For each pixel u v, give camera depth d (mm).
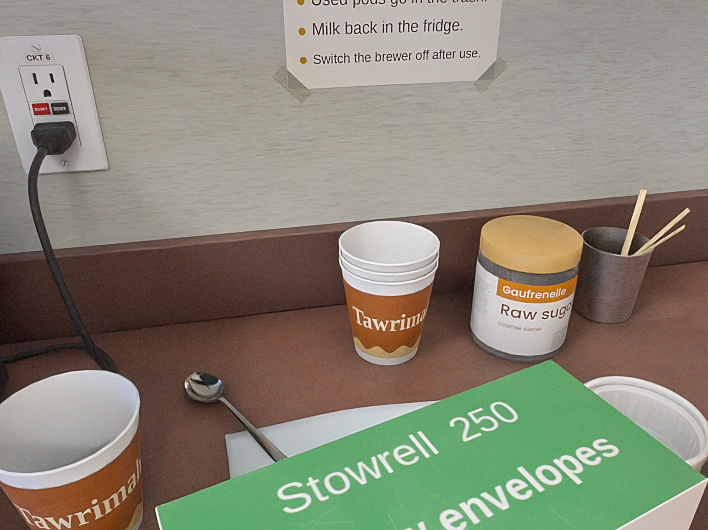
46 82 478
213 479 420
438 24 530
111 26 475
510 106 582
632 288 573
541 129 601
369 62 532
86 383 382
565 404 339
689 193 665
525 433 319
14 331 560
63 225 542
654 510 275
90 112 497
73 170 516
